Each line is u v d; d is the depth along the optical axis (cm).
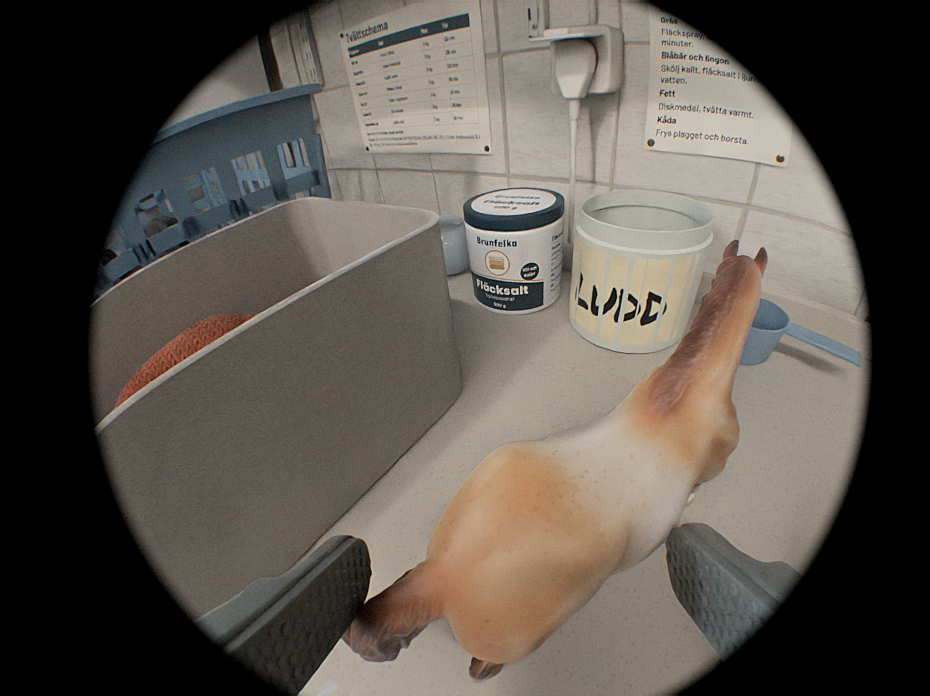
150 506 11.4
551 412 26.9
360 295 16.8
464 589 8.3
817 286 31.8
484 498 9.4
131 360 22.4
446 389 26.4
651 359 30.1
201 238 24.3
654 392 11.2
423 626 9.2
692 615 8.3
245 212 29.2
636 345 29.9
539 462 9.7
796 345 29.2
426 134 51.6
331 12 46.5
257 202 29.7
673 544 9.7
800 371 26.8
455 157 51.4
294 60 57.5
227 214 28.0
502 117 43.2
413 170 58.2
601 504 8.8
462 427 26.7
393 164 60.1
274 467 16.1
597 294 28.8
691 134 31.6
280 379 14.9
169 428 11.5
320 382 16.7
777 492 19.5
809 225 29.3
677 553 9.4
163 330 23.8
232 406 13.4
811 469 20.1
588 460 9.8
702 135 31.1
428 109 48.6
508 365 31.5
